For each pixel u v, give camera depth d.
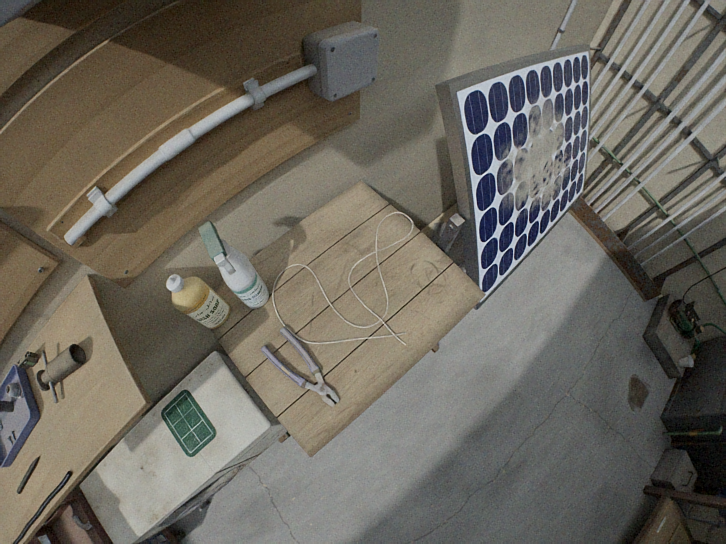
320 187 0.698
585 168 0.937
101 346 0.359
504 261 0.866
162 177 0.363
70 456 0.319
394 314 0.664
